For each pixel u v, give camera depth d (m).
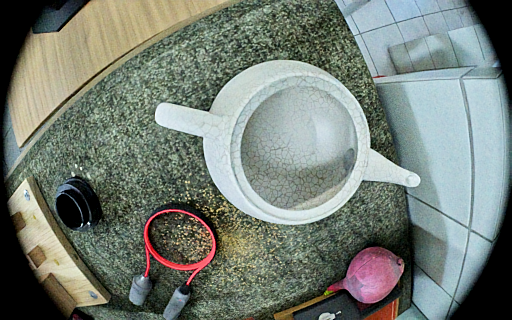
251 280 0.245
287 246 0.241
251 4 0.194
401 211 0.255
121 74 0.190
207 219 0.221
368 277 0.197
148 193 0.213
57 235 0.194
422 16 1.013
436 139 0.168
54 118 0.189
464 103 0.118
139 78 0.194
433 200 0.201
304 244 0.243
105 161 0.202
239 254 0.236
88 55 0.256
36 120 0.256
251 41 0.200
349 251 0.254
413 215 0.257
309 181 0.216
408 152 0.225
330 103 0.202
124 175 0.207
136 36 0.263
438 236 0.204
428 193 0.208
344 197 0.150
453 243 0.173
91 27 0.248
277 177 0.216
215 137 0.138
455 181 0.156
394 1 0.979
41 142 0.186
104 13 0.247
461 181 0.146
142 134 0.203
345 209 0.241
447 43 0.609
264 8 0.196
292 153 0.216
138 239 0.220
